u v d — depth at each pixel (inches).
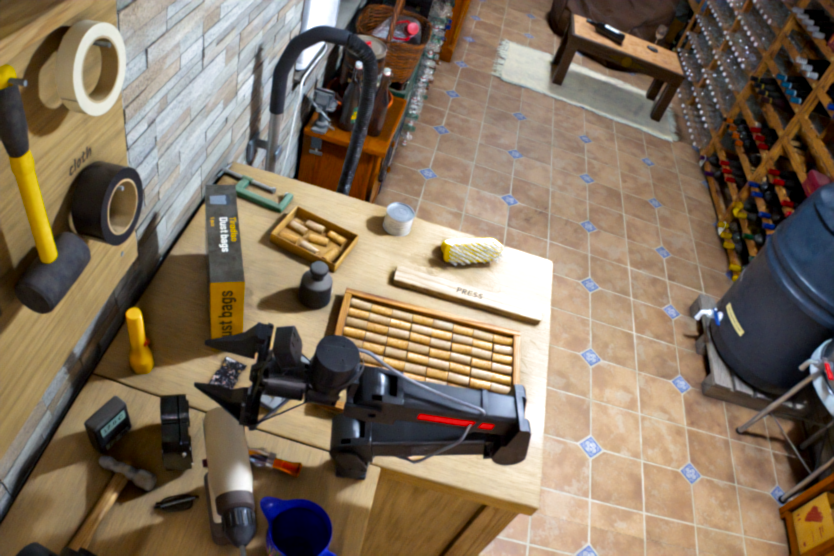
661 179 150.53
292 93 78.76
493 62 169.51
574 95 168.07
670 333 113.19
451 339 52.83
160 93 41.62
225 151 60.03
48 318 32.60
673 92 164.49
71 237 29.25
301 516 37.87
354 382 33.86
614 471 89.64
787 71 146.14
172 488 38.52
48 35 24.92
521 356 53.96
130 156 40.00
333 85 97.43
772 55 137.48
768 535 88.09
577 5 189.93
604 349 106.01
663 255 129.10
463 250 58.95
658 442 95.30
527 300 58.81
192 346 46.12
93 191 30.94
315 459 42.73
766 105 133.23
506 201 127.03
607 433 94.08
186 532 36.89
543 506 82.98
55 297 27.72
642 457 92.64
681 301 120.39
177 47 41.71
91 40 25.60
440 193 123.17
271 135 65.99
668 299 119.70
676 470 92.49
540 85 166.58
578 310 110.88
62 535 34.45
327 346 33.23
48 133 27.47
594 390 99.26
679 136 170.13
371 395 34.96
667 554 82.17
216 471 32.04
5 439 30.91
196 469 39.86
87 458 38.12
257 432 42.92
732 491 92.21
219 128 56.46
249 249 54.16
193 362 45.23
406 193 120.46
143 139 41.13
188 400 40.53
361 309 52.32
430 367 50.20
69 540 34.39
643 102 177.99
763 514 90.56
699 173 158.54
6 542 33.15
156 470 39.01
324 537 37.55
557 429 92.30
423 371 49.35
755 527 88.56
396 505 50.56
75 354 40.44
